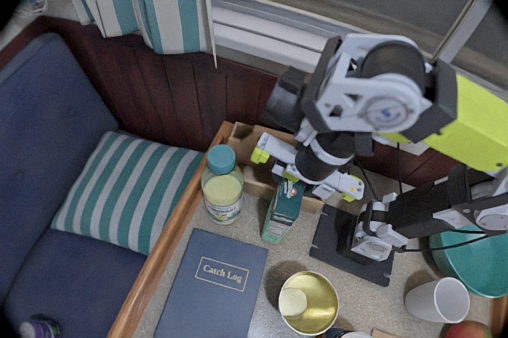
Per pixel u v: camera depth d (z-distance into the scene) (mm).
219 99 651
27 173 618
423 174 615
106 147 777
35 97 584
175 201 738
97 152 769
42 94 601
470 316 487
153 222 683
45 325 550
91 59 685
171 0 343
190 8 362
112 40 586
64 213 684
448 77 199
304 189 428
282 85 252
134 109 837
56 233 745
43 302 637
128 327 429
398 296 502
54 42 590
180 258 503
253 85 572
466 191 260
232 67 541
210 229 537
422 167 597
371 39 222
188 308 445
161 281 478
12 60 548
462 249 557
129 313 420
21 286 645
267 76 529
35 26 579
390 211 390
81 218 667
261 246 530
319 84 222
